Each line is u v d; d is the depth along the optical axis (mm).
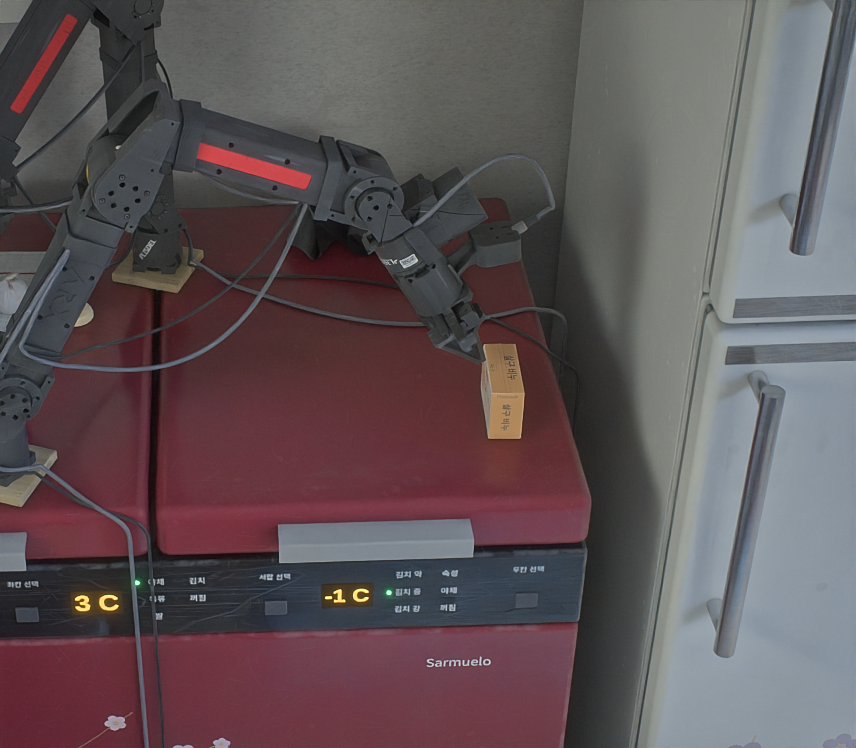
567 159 2390
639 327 1957
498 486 1817
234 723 1989
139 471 1863
